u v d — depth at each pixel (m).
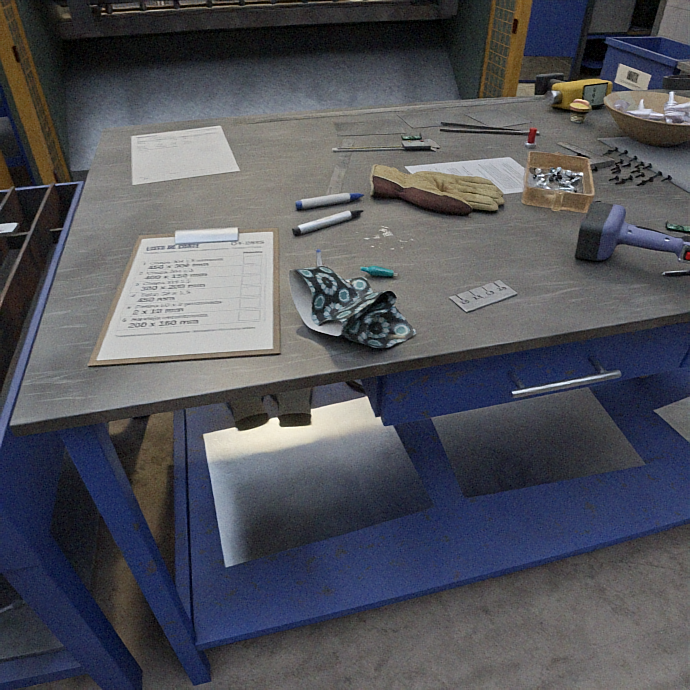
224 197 0.994
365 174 1.075
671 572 1.361
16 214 1.284
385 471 1.371
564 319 0.706
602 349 0.772
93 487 0.696
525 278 0.782
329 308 0.705
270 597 1.122
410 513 1.277
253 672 1.188
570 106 1.327
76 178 2.672
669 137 1.149
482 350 0.667
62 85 2.701
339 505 1.294
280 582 1.148
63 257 0.831
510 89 2.581
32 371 0.630
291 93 2.931
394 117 1.358
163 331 0.682
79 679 1.171
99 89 2.772
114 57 2.829
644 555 1.399
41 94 2.385
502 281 0.776
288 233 0.886
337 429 1.479
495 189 0.974
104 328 0.688
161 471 1.615
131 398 0.596
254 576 1.158
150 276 0.781
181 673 1.185
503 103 1.457
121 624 1.267
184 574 1.161
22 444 0.753
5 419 0.720
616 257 0.829
